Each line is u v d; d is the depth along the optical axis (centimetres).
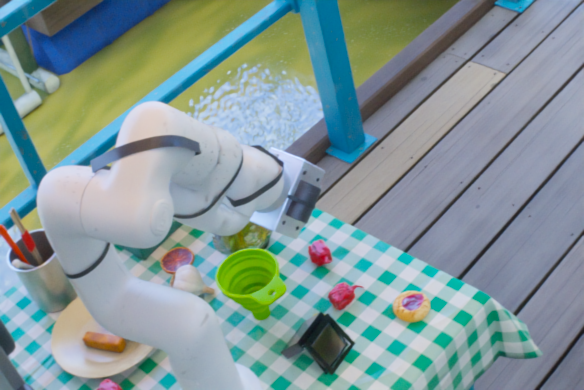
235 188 121.9
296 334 141.8
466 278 242.4
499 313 144.3
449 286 145.6
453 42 319.5
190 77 238.7
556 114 281.0
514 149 273.6
